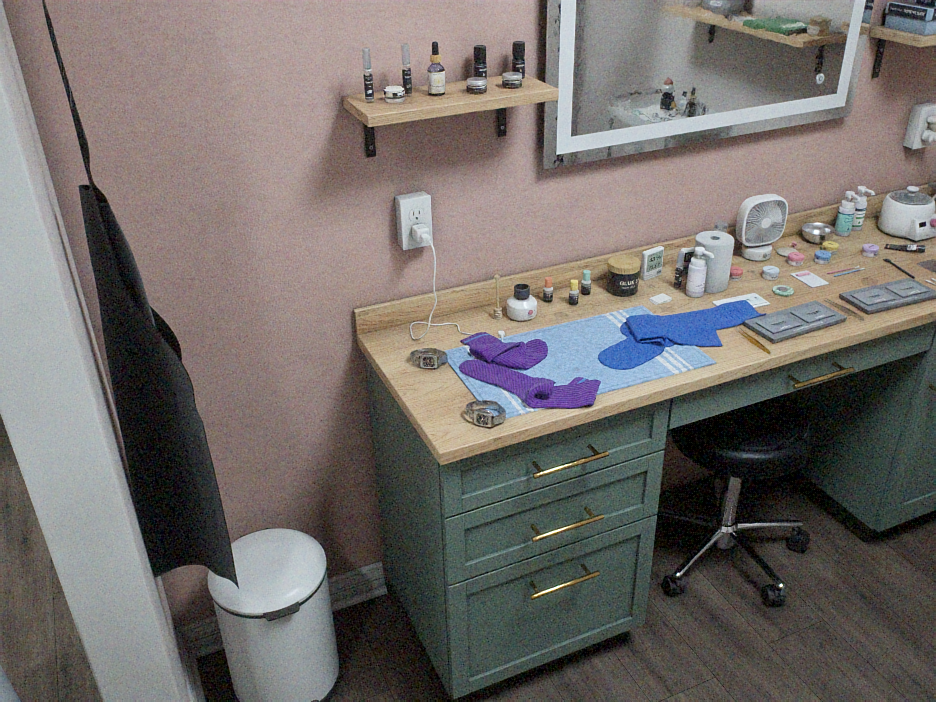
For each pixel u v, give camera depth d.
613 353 1.870
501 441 1.644
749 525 2.419
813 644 2.200
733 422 2.199
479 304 2.078
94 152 1.588
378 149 1.811
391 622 2.287
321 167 1.778
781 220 2.257
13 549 2.554
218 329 1.847
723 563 2.448
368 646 2.221
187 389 1.468
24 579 2.449
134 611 1.452
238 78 1.632
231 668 2.002
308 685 2.004
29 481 1.269
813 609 2.298
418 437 1.740
